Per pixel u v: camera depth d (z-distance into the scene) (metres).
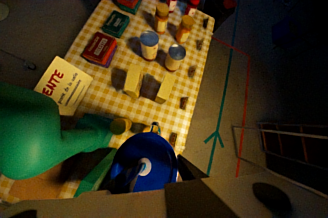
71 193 0.355
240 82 1.501
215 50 1.509
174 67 0.452
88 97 0.418
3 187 0.318
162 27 0.481
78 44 0.444
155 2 0.557
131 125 0.432
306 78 1.851
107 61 0.427
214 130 1.299
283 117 1.563
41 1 1.158
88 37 0.457
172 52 0.396
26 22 1.090
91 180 0.206
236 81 1.490
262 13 1.904
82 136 0.254
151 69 0.487
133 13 0.508
